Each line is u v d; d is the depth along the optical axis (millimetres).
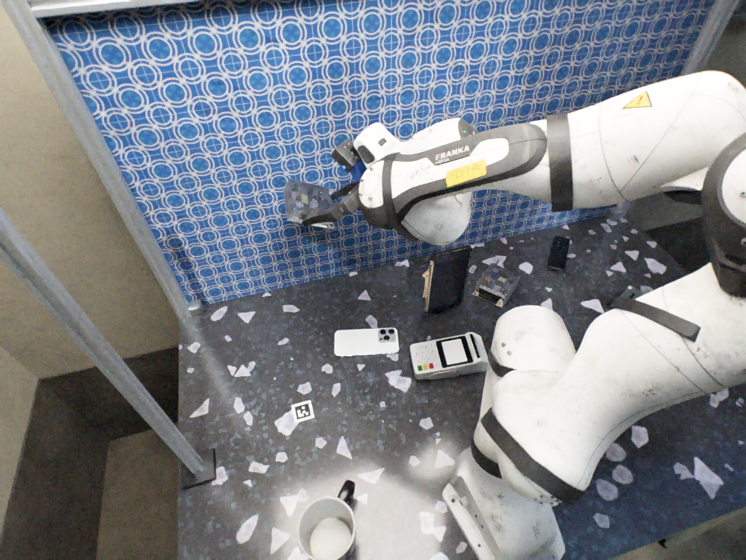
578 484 468
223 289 1093
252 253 1039
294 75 781
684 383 415
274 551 743
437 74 857
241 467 838
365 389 945
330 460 844
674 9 906
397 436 874
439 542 747
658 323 421
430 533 757
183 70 725
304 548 669
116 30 662
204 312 1097
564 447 465
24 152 899
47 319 1210
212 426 894
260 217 973
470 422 891
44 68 644
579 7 845
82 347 518
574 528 758
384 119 892
